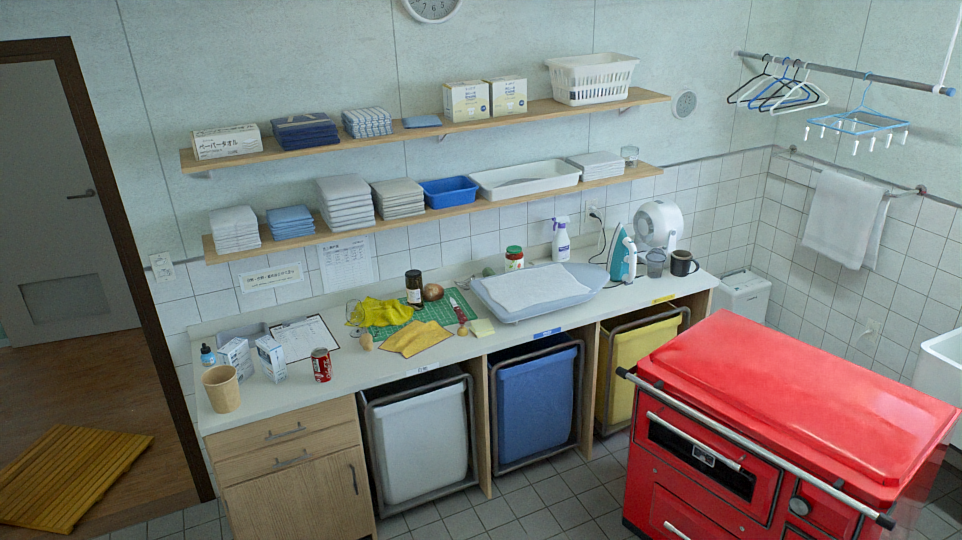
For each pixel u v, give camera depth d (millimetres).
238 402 2201
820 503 1913
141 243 2361
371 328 2629
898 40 2814
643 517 2636
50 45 1995
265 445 2256
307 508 2457
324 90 2414
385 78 2494
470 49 2592
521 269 2900
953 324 2869
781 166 3546
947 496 2854
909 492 1943
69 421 3474
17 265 3908
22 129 3599
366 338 2481
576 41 2781
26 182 3723
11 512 2863
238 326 2641
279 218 2365
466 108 2492
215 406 2163
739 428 2098
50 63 3501
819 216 3155
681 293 2852
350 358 2449
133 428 3410
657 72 3031
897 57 2834
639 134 3138
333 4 2303
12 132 3591
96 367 3919
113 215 2276
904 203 2953
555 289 2726
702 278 2938
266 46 2267
